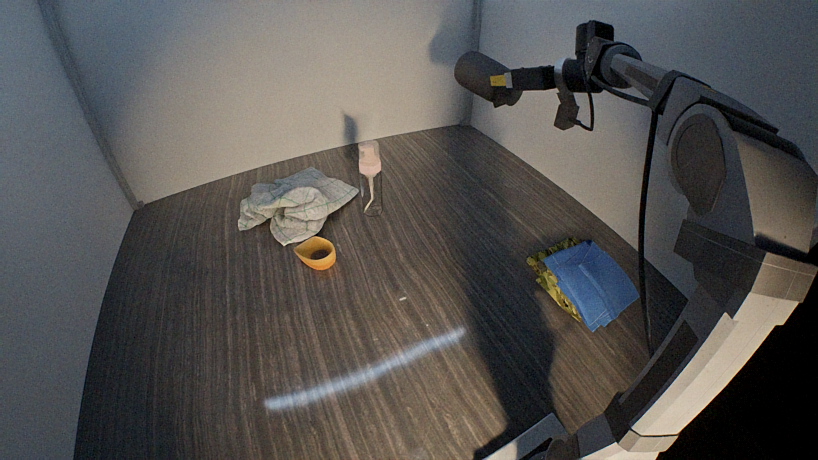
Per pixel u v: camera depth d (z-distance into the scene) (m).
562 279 0.503
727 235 0.101
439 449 0.333
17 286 0.242
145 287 0.505
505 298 0.521
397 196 0.748
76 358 0.328
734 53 0.280
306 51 0.715
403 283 0.548
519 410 0.368
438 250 0.611
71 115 0.429
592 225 0.676
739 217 0.094
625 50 0.257
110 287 0.492
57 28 0.337
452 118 1.079
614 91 0.241
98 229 0.507
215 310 0.483
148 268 0.545
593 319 0.458
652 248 0.563
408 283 0.548
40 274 0.297
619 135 0.572
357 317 0.492
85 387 0.319
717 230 0.106
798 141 0.230
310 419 0.358
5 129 0.243
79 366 0.328
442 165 0.866
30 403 0.202
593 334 0.454
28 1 0.256
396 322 0.486
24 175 0.286
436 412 0.373
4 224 0.236
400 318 0.492
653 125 0.190
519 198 0.752
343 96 0.852
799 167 0.081
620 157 0.588
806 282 0.074
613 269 0.510
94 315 0.419
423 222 0.675
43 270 0.306
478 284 0.546
